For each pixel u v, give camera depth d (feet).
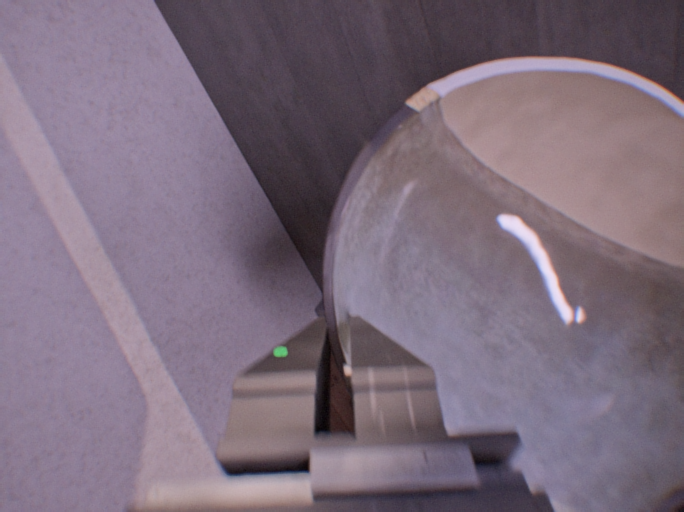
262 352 2.083
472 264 0.899
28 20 1.266
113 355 1.497
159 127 1.613
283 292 2.192
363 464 0.311
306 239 2.155
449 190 0.843
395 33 1.197
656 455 0.722
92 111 1.418
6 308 1.242
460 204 0.871
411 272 0.859
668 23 0.885
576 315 0.903
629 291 0.862
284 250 2.189
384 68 1.288
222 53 1.586
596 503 0.693
